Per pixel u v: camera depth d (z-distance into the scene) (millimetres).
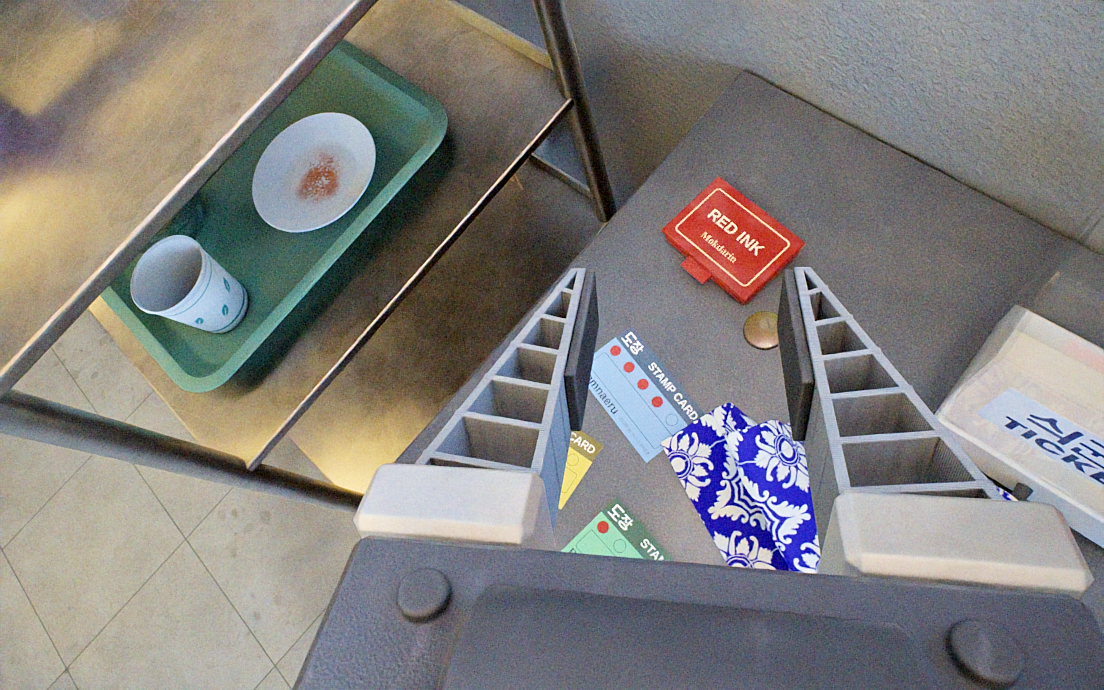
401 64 734
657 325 553
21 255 422
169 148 422
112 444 478
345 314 642
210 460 569
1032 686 62
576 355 121
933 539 82
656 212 587
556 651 58
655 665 56
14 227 432
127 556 1690
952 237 519
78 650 1636
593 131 721
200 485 1709
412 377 878
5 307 410
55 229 423
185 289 660
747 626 59
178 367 641
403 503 96
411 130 695
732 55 617
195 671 1547
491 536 91
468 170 664
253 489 635
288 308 633
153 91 444
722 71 646
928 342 498
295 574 1568
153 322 678
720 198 558
